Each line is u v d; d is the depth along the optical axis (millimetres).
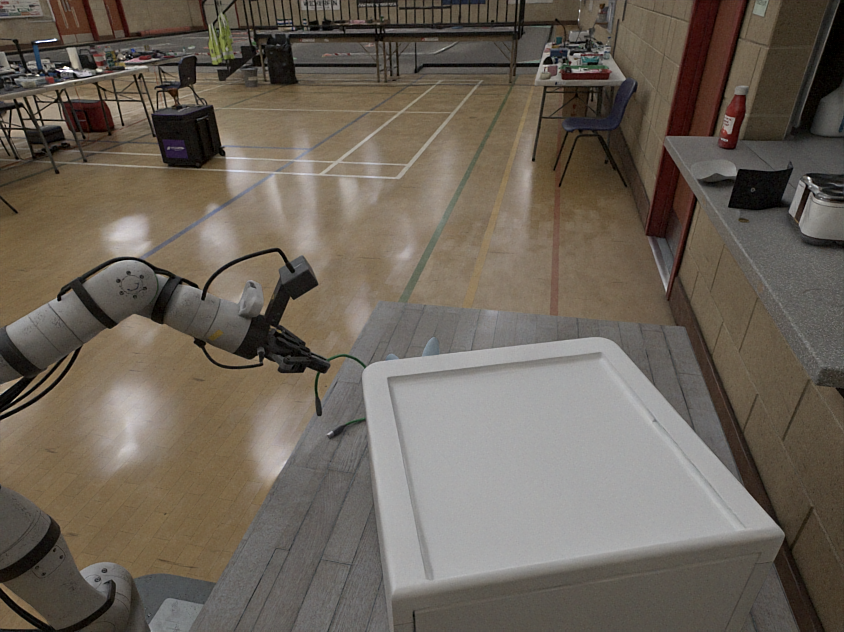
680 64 3174
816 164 1819
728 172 1734
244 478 1919
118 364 2537
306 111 7831
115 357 2587
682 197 3275
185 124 5158
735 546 554
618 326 1383
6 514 735
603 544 561
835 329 971
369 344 1341
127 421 2195
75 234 3947
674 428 686
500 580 522
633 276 3167
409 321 1430
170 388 2372
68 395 2349
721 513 590
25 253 3672
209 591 1238
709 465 633
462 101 8205
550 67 4923
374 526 885
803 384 1464
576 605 563
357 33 9753
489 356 830
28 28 18061
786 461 1517
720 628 635
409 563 534
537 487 627
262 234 3868
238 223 4065
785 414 1546
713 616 618
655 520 585
